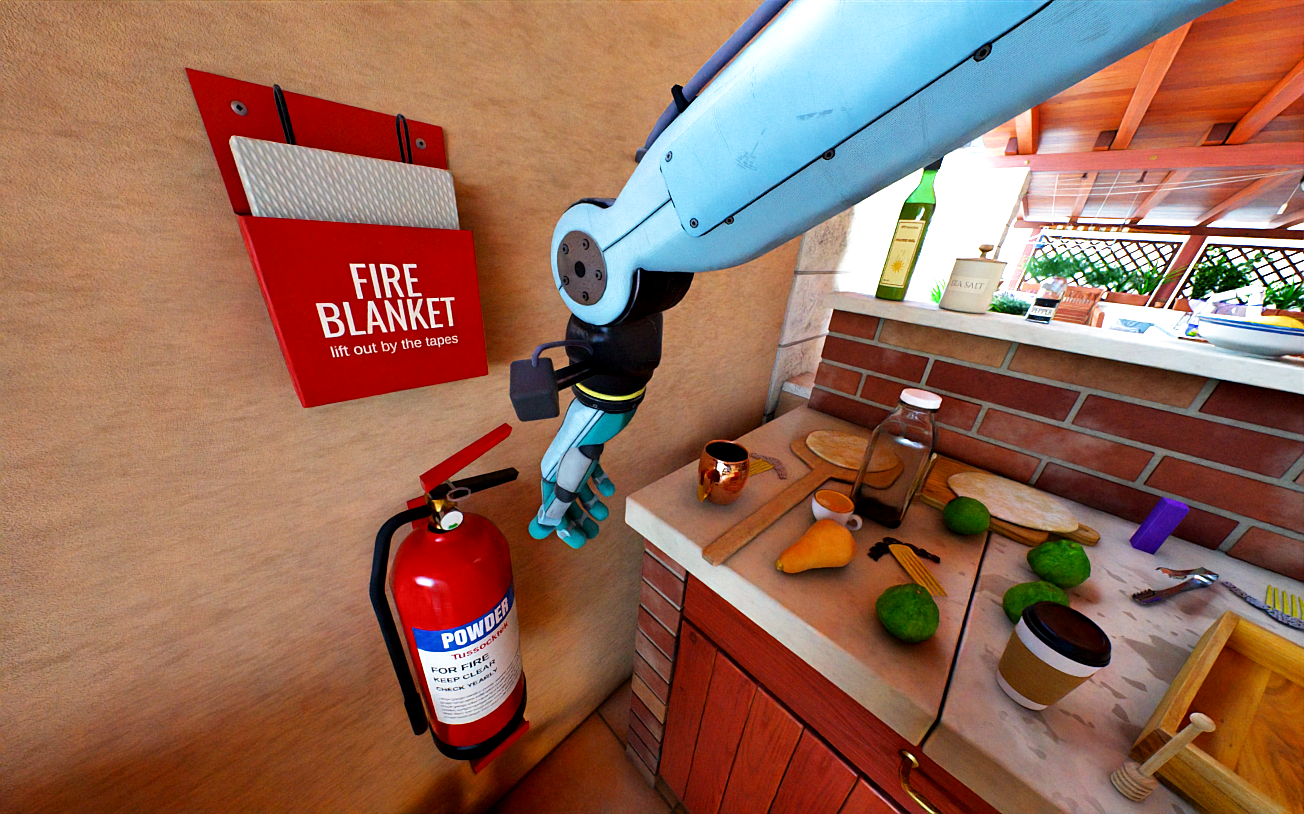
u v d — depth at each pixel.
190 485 0.390
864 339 1.005
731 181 0.163
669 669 0.815
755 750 0.689
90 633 0.377
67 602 0.359
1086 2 0.103
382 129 0.397
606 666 1.148
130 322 0.330
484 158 0.473
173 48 0.300
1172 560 0.661
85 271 0.306
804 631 0.496
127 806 0.445
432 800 0.810
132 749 0.431
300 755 0.571
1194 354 0.621
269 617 0.481
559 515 0.343
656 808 0.994
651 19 0.561
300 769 0.579
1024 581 0.589
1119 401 0.726
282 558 0.469
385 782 0.704
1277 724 0.415
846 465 0.827
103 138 0.292
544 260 0.573
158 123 0.306
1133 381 0.708
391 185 0.382
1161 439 0.703
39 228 0.287
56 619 0.358
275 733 0.535
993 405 0.858
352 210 0.369
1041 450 0.818
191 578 0.416
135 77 0.293
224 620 0.449
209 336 0.365
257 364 0.394
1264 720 0.418
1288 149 2.855
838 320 1.035
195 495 0.395
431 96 0.418
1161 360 0.645
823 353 1.085
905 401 0.616
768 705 0.636
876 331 0.981
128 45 0.286
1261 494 0.643
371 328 0.404
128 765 0.433
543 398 0.194
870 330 0.988
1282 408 0.610
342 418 0.462
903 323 0.934
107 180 0.299
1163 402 0.690
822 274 1.246
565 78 0.507
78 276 0.305
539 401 0.196
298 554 0.479
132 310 0.329
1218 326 0.623
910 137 0.136
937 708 0.413
